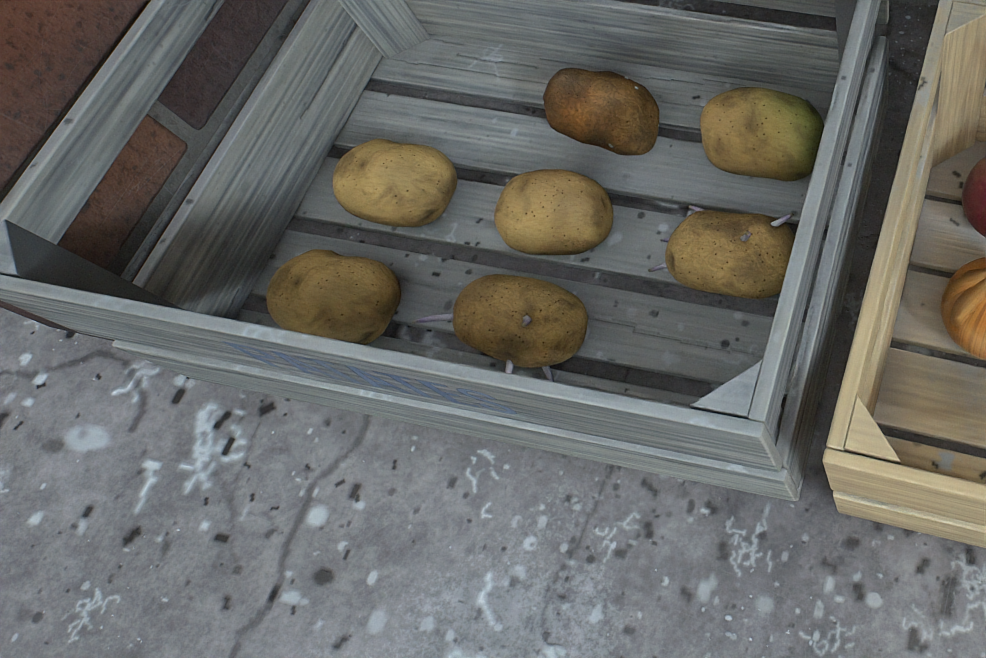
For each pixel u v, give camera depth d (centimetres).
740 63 61.5
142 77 46.8
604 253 57.7
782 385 38.5
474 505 51.2
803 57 59.4
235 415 54.1
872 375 46.4
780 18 67.6
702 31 59.1
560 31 62.4
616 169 60.6
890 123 62.8
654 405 36.2
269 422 53.8
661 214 58.9
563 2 59.3
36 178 42.4
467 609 48.6
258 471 52.5
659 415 36.0
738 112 56.7
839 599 48.5
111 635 48.5
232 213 54.1
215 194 52.7
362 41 62.8
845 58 44.2
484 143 61.9
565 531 50.4
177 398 54.7
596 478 51.8
